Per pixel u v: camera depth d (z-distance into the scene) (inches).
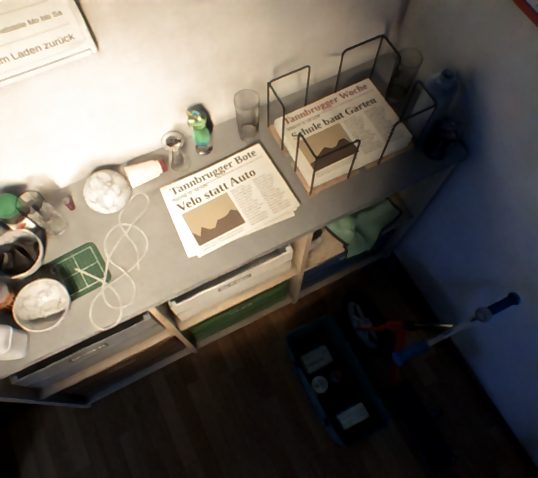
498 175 50.32
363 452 73.63
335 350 76.80
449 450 70.00
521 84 42.39
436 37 49.77
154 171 49.75
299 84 54.62
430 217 67.00
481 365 72.89
